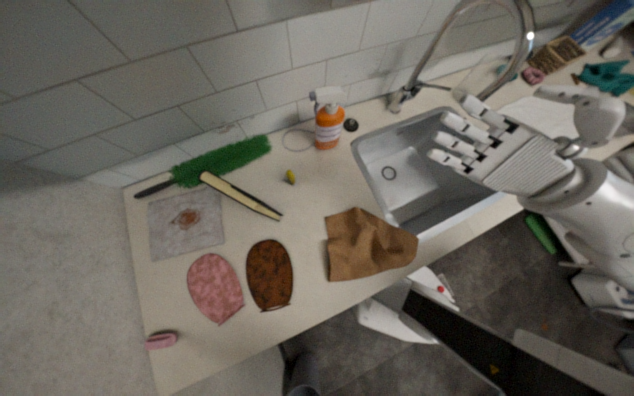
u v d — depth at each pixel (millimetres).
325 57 398
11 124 256
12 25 178
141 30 232
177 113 371
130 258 456
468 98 149
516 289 1299
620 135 617
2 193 279
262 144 470
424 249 488
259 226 489
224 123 454
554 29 682
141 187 505
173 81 310
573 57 687
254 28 289
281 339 415
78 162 368
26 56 203
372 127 593
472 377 1129
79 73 242
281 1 270
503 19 509
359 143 572
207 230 472
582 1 562
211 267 440
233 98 398
